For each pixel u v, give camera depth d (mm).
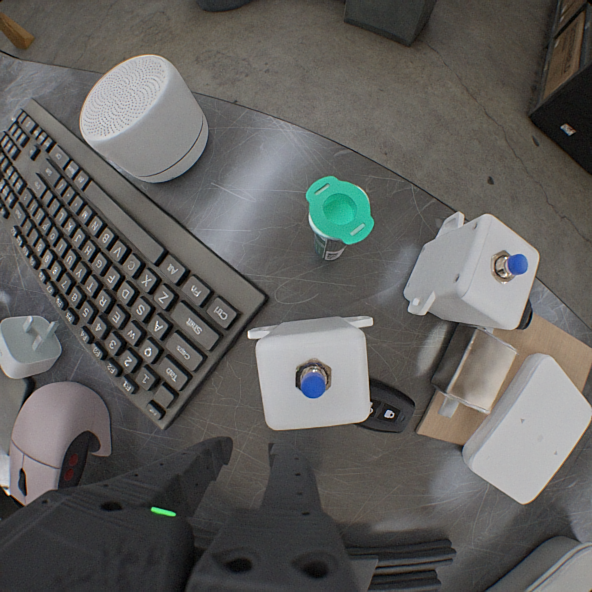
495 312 105
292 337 112
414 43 1163
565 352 177
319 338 110
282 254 199
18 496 125
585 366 175
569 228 1100
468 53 1138
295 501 54
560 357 178
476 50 1134
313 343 110
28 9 1418
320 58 1199
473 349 157
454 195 1155
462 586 184
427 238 193
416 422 192
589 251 1087
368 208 103
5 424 206
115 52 1296
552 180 1107
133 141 133
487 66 1130
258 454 200
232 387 201
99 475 211
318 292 198
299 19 1209
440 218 192
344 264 197
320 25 1200
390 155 1176
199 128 174
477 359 157
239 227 201
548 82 975
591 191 1082
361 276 196
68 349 212
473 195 1148
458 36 1141
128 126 124
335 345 109
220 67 1236
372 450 194
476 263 106
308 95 1202
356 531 194
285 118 1208
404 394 187
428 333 192
